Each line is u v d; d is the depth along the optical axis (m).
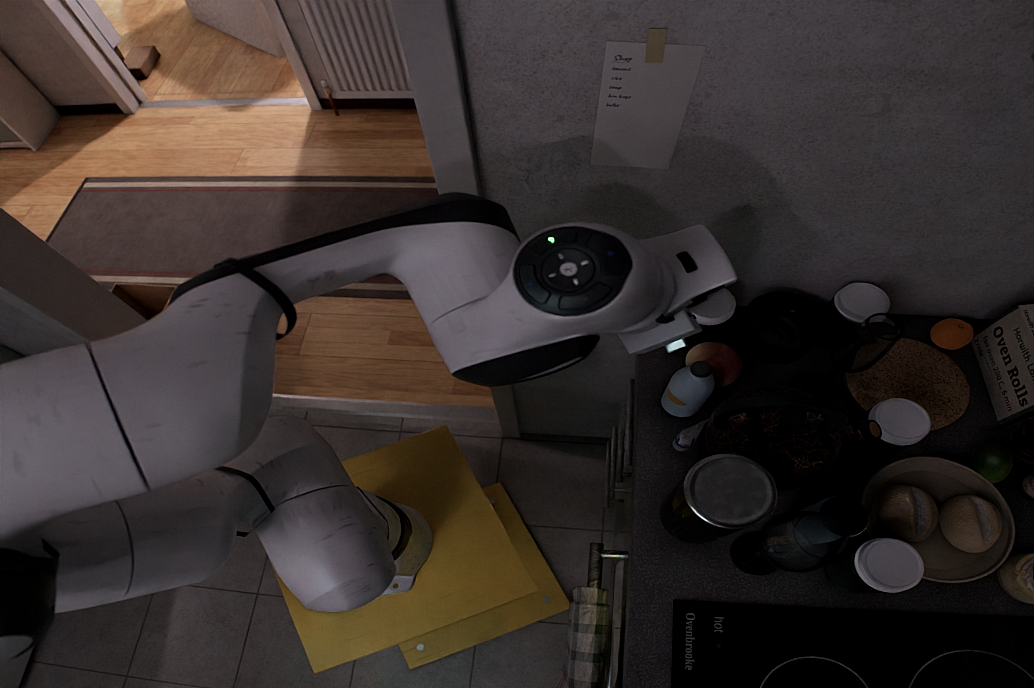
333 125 2.650
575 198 0.811
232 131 2.677
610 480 1.321
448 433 1.029
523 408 1.673
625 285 0.387
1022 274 0.870
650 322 0.497
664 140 0.692
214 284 0.380
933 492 0.861
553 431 1.859
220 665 1.607
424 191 2.409
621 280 0.385
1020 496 0.854
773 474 0.790
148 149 2.657
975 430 0.908
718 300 0.904
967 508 0.802
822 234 0.832
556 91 0.639
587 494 1.794
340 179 2.472
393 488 0.988
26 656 1.585
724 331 1.018
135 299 2.059
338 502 0.608
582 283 0.386
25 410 0.296
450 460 1.006
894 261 0.875
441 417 1.936
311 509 0.593
